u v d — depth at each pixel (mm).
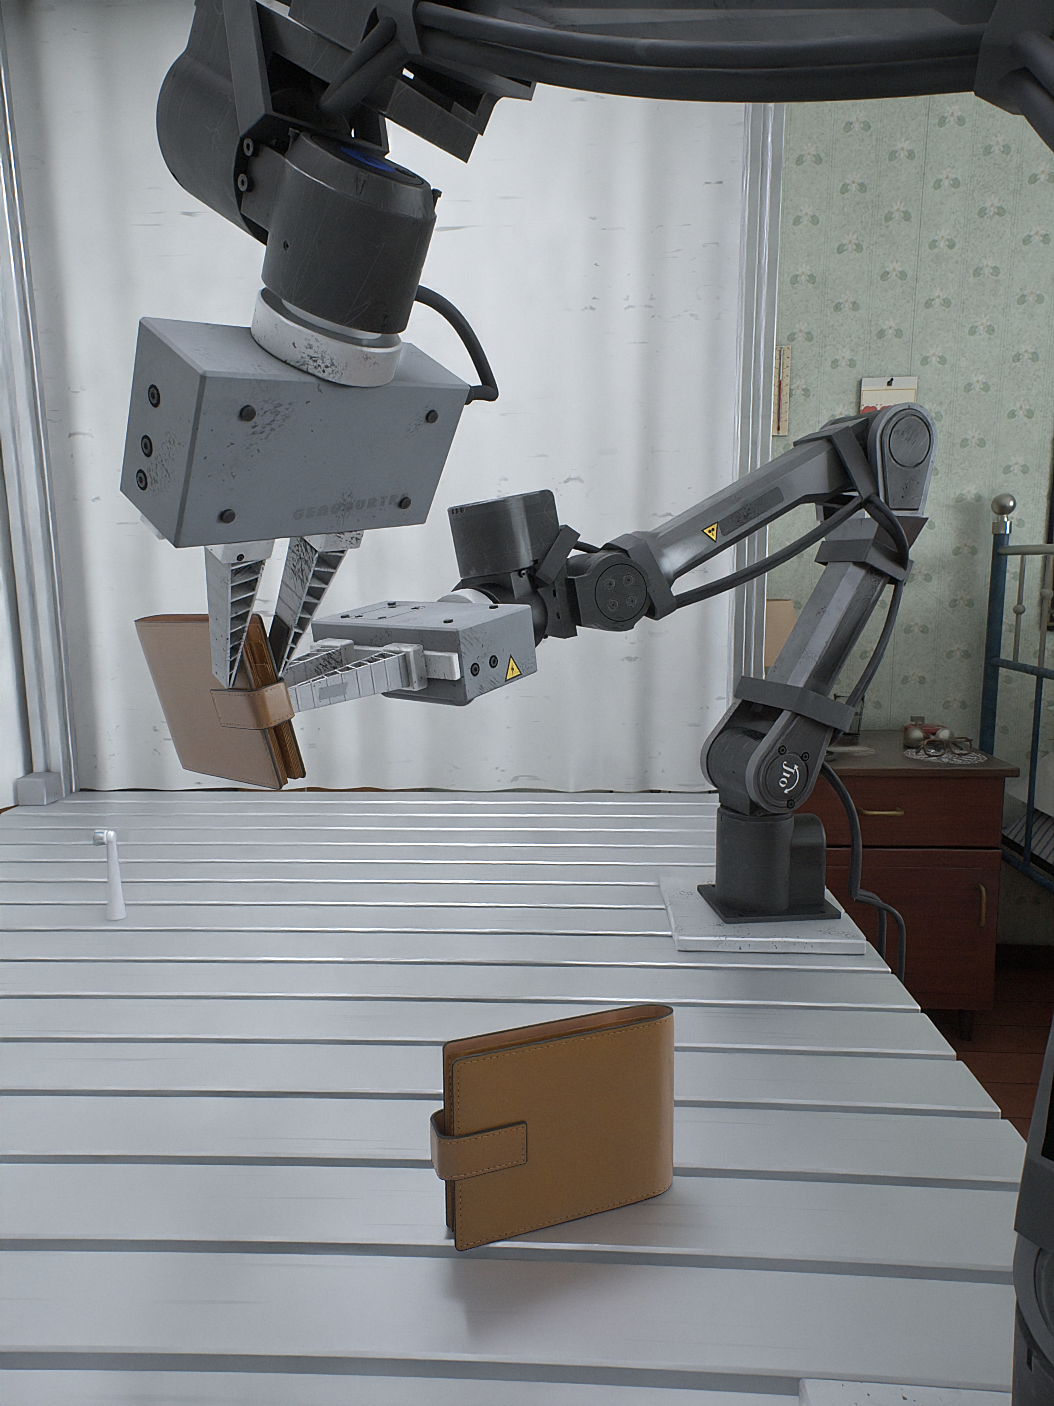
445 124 337
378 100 317
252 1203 458
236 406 347
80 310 1196
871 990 672
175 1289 407
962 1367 367
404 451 423
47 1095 564
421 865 952
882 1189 465
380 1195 462
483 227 1155
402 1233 436
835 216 2220
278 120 339
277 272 351
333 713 1260
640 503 1190
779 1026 621
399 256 347
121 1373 368
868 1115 524
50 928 807
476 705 1240
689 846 1009
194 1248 438
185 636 494
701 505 738
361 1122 521
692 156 1134
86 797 1248
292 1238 436
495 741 1250
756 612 1158
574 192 1140
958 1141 502
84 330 1200
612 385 1178
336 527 424
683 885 852
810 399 2284
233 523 380
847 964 715
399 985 685
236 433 354
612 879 905
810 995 665
